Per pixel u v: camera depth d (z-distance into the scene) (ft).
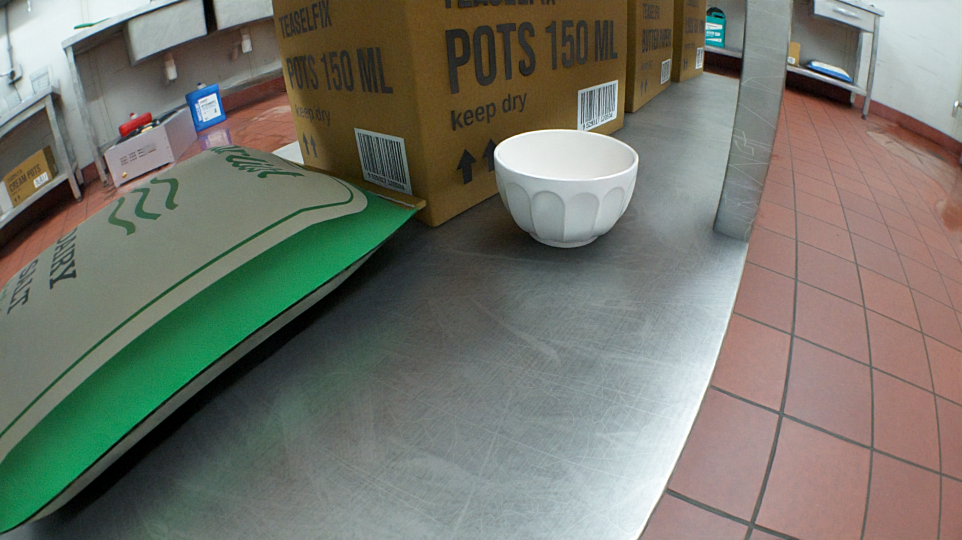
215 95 6.565
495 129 1.272
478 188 1.323
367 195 1.030
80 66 4.417
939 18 3.755
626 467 0.592
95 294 0.545
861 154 3.813
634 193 1.373
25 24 2.675
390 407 0.724
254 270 0.732
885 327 1.483
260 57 8.172
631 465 0.594
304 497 0.563
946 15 3.509
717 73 8.051
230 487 0.560
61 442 0.378
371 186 1.231
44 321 0.460
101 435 0.453
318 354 0.840
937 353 1.226
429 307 0.952
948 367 1.125
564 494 0.566
